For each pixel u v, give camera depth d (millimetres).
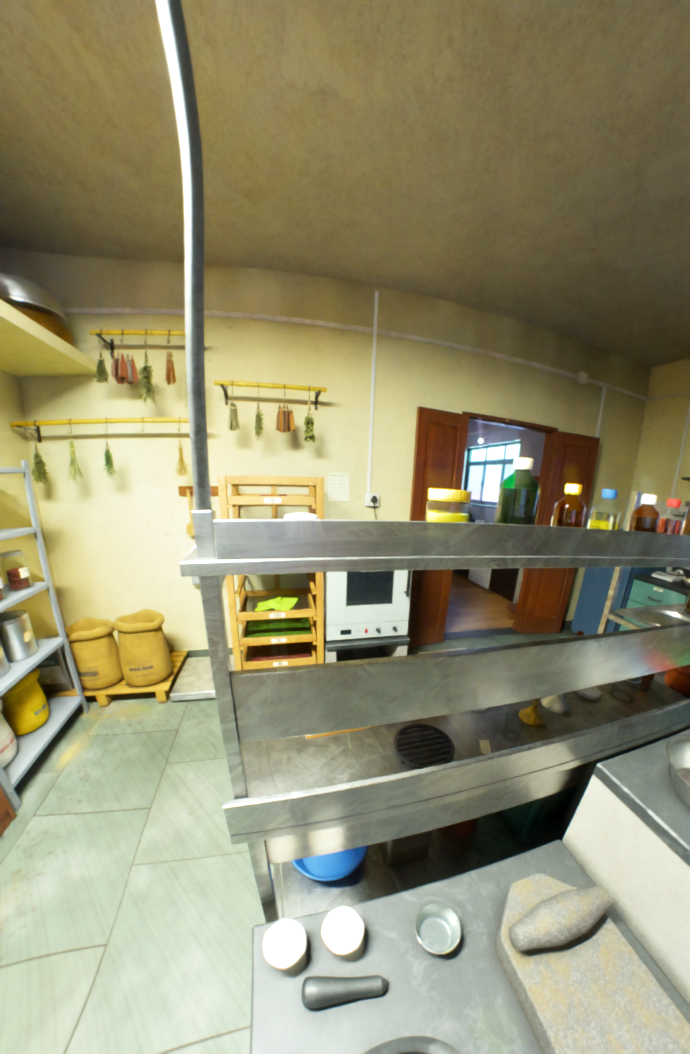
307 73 876
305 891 970
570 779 837
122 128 1025
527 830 1100
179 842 1270
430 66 852
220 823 1376
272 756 739
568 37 809
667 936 564
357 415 2411
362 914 685
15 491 1811
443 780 637
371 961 595
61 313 1512
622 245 1438
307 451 2411
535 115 944
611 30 805
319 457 2447
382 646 2902
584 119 949
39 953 848
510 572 4463
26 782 1424
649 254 1464
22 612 1554
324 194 1316
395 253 1756
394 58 841
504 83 879
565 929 545
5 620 1449
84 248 1576
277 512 2503
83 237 1496
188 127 259
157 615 2142
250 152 1101
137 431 2076
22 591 1511
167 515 2307
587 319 2246
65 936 895
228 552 400
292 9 782
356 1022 500
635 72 864
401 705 571
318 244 1691
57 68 919
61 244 1532
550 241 1501
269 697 501
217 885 1124
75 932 909
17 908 944
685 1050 437
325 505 2577
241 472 2344
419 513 2681
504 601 4527
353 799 591
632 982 503
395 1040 436
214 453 2255
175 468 2026
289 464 2410
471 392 2557
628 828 675
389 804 621
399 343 2304
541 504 3108
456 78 872
